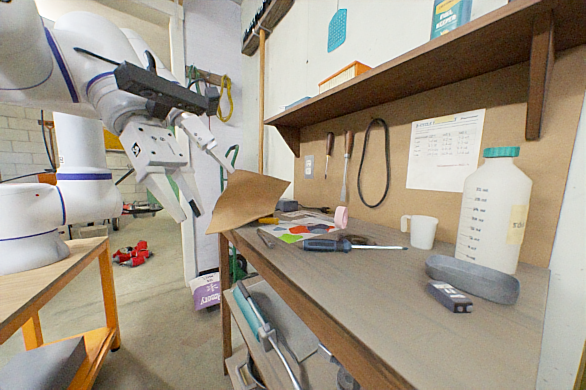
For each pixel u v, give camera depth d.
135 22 1.757
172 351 1.009
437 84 0.470
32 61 0.197
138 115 0.303
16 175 3.393
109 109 0.282
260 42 1.168
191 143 1.470
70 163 0.721
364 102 0.601
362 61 0.668
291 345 0.570
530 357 0.184
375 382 0.214
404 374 0.166
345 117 0.731
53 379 0.643
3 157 3.293
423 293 0.280
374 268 0.350
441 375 0.166
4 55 0.169
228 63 1.555
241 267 1.762
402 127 0.561
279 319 0.672
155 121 0.319
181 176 0.328
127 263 1.822
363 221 0.687
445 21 0.375
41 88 0.259
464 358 0.182
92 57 0.285
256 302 0.760
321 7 0.814
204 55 1.451
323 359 0.540
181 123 0.469
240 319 0.679
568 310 0.349
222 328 0.863
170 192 0.293
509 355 0.186
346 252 0.409
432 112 0.497
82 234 2.192
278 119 0.818
